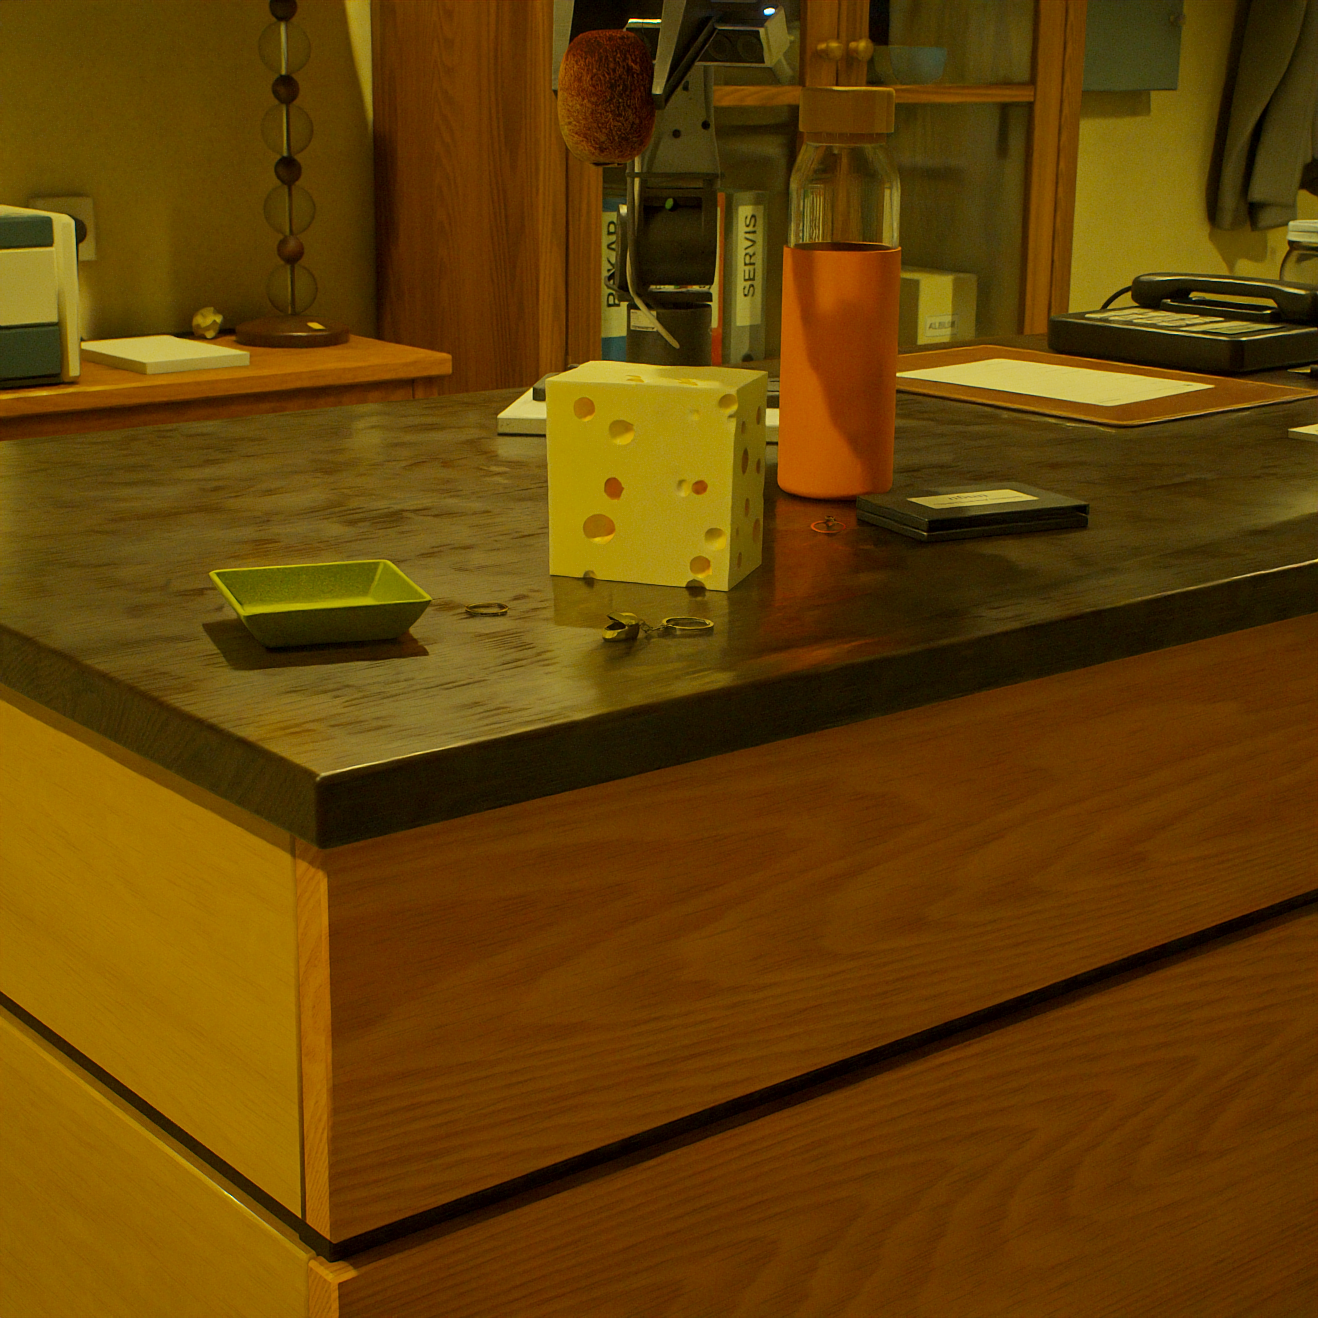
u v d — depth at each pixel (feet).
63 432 9.064
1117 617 3.697
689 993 3.376
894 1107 3.725
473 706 3.089
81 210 10.223
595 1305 3.389
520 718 3.038
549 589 3.742
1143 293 6.805
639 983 3.308
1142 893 4.029
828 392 4.409
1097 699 3.835
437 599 3.667
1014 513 4.226
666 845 3.285
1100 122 14.435
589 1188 3.331
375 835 2.862
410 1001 3.051
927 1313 3.893
